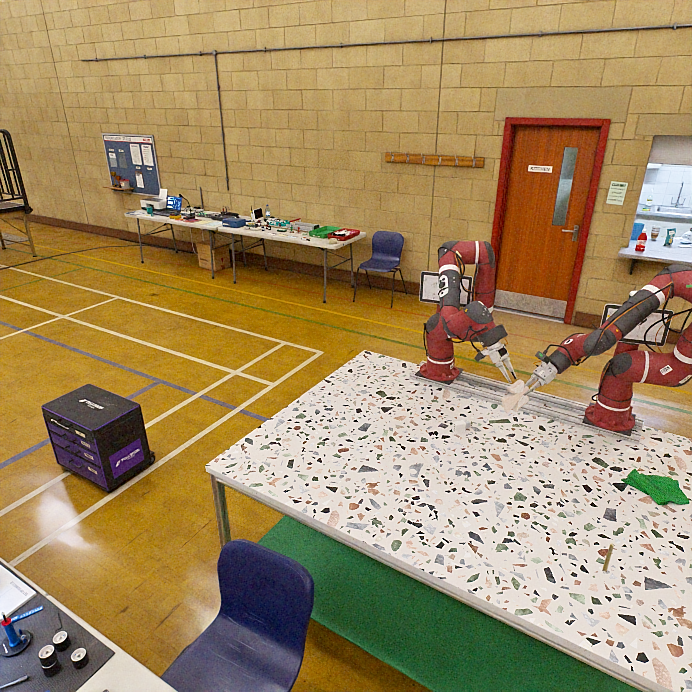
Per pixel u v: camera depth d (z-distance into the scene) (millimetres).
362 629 2177
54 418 3242
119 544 2891
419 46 5459
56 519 3064
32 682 1476
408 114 5783
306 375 4658
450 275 2210
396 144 5982
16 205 7833
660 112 4616
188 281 7064
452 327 2074
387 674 2236
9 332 5525
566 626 1497
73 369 4766
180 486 3324
